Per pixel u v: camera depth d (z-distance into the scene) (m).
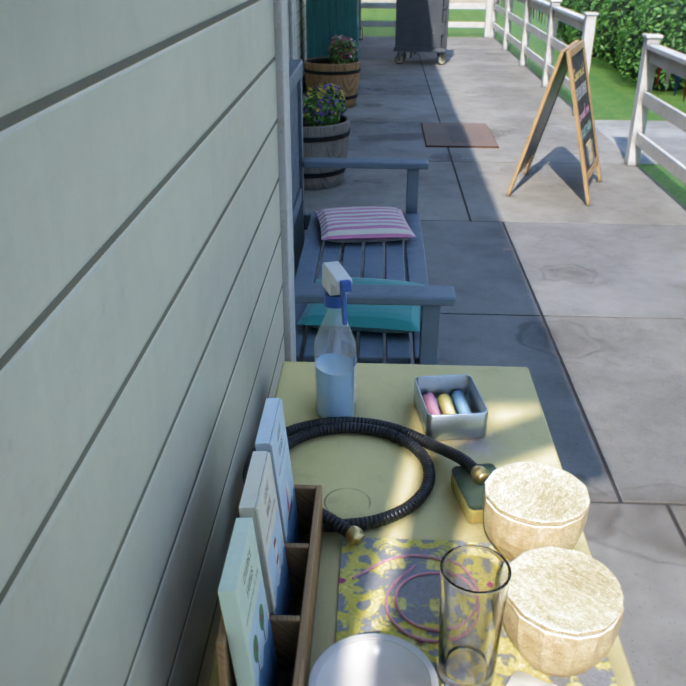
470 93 8.927
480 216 4.980
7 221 0.448
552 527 0.969
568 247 4.484
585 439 2.765
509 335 3.486
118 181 0.639
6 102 0.444
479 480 1.131
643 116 5.945
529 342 3.427
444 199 5.300
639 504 2.461
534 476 1.047
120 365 0.654
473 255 4.364
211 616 1.062
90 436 0.588
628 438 2.772
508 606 0.861
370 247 3.230
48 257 0.505
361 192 5.435
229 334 1.149
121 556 0.669
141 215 0.703
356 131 7.146
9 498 0.458
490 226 4.804
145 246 0.717
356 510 1.145
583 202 5.255
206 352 0.993
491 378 1.491
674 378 3.152
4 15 0.439
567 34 13.024
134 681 0.714
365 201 5.250
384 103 8.361
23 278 0.470
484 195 5.387
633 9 10.182
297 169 3.487
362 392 1.442
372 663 0.859
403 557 1.052
